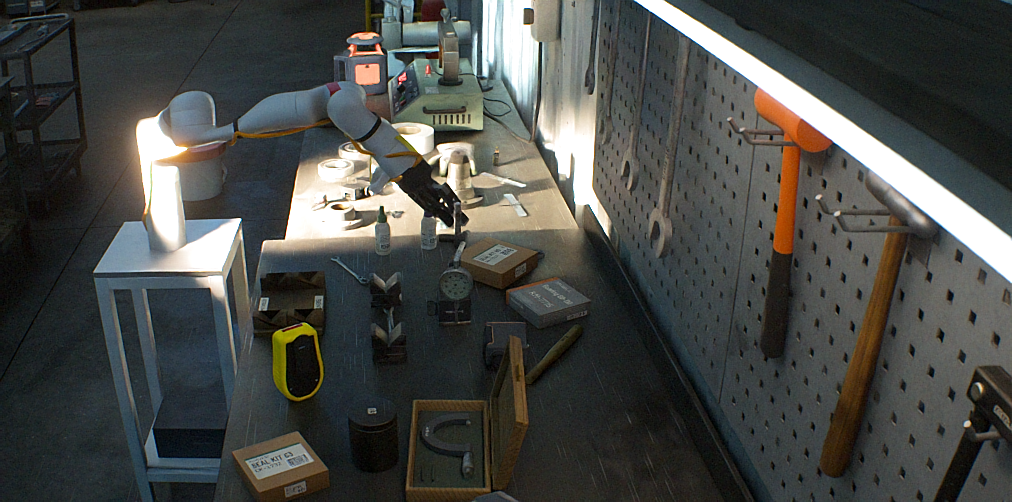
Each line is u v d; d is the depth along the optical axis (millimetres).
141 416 2987
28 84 4129
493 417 1449
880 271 820
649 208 1655
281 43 7999
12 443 2791
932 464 867
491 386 1593
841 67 482
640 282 1955
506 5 3598
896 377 839
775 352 1091
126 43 8208
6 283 3825
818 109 627
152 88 6721
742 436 1242
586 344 1722
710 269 1356
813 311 1021
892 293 821
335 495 1322
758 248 1175
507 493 1336
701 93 1358
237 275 2483
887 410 856
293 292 1863
